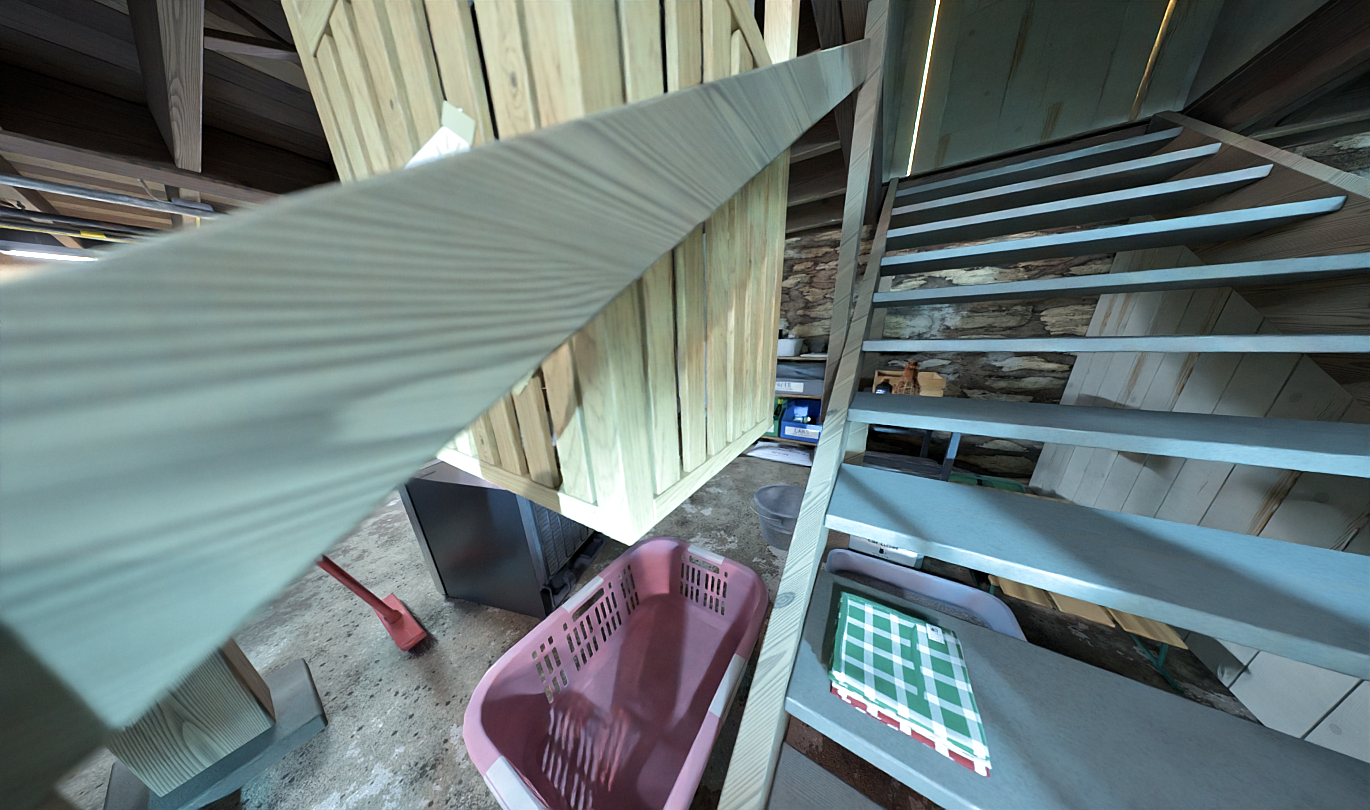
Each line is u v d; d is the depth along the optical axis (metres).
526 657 0.689
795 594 0.454
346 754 0.680
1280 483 0.730
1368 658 0.288
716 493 1.793
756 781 0.340
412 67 0.244
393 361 0.077
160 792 0.586
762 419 0.568
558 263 0.111
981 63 1.490
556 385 0.265
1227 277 0.644
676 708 0.750
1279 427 0.496
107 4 0.758
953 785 0.312
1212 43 1.146
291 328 0.063
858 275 1.971
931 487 0.622
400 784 0.632
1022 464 1.796
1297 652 0.309
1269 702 0.688
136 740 0.557
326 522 0.071
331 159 1.397
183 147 1.021
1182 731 0.350
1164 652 0.812
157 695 0.056
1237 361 0.858
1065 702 0.380
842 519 0.524
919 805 0.590
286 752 0.678
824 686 0.403
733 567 0.917
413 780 0.637
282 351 0.063
